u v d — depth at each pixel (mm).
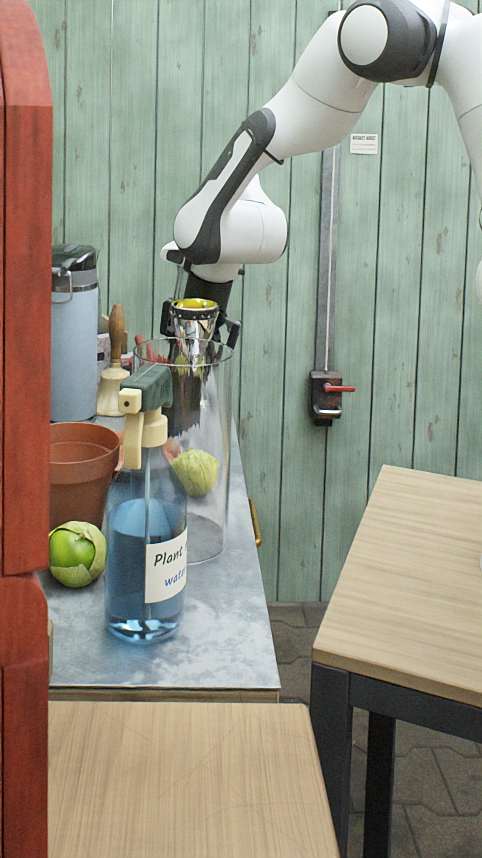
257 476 2114
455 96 891
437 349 2096
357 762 1633
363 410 2105
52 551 744
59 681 622
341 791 747
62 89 2033
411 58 895
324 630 772
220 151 2049
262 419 2103
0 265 300
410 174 2059
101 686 619
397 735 1708
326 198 2047
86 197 2054
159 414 679
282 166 2054
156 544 657
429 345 2095
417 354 2100
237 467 1016
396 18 889
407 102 2045
